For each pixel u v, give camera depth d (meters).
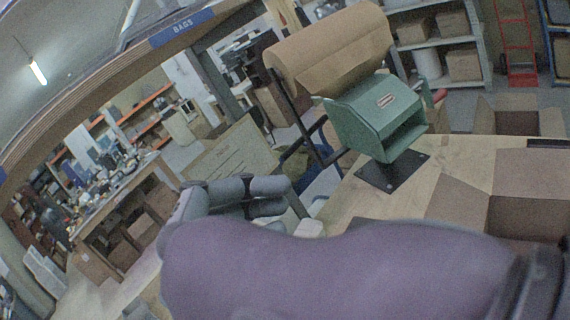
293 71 0.646
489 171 0.647
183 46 0.467
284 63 0.637
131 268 2.834
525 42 2.082
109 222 4.629
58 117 0.210
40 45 1.685
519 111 1.186
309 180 1.162
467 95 2.472
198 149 5.338
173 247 0.072
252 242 0.063
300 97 4.063
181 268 0.066
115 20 2.920
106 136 4.863
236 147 0.661
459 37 2.211
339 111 0.749
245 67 3.699
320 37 0.662
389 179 0.832
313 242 0.060
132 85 7.011
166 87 7.176
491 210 0.460
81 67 3.652
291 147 0.954
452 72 2.518
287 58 0.640
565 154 0.351
